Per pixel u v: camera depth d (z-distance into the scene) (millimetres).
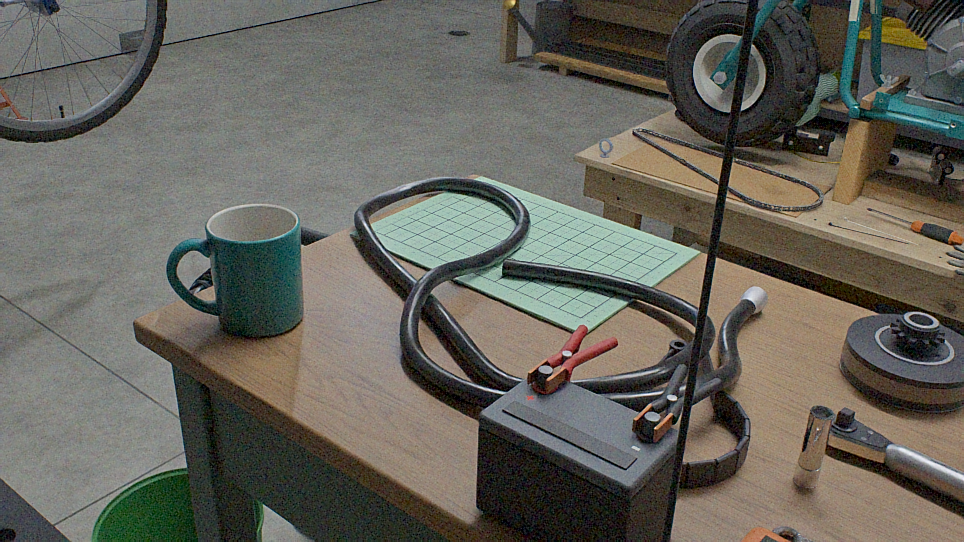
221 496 914
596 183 2235
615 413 606
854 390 781
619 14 4603
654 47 4631
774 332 858
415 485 660
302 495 812
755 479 677
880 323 818
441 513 640
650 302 878
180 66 4305
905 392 751
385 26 5088
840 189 2003
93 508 1762
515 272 919
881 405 763
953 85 1872
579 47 4412
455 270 891
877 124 1975
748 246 2033
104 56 4373
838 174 1995
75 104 3791
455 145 3518
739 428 715
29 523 452
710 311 888
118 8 4350
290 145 3463
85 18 4243
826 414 652
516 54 4566
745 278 949
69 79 4079
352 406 739
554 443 577
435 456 689
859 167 1974
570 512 580
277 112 3784
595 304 885
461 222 1035
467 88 4150
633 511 557
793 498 661
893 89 1983
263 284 794
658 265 959
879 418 747
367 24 5114
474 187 1094
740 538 624
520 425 592
